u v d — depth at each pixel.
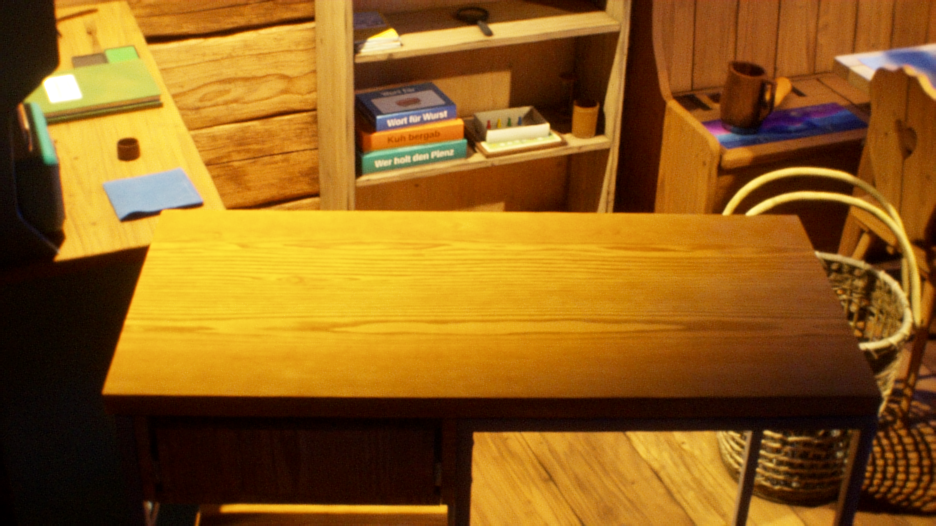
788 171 3.117
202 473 1.810
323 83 3.491
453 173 3.852
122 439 1.780
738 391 1.790
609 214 2.199
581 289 1.999
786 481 3.141
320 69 3.496
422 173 3.510
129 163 2.489
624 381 1.803
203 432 1.775
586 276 2.031
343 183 3.467
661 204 3.875
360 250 2.077
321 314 1.920
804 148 3.656
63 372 2.310
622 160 4.060
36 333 2.253
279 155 3.630
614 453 3.228
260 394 1.753
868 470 3.192
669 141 3.768
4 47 1.994
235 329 1.881
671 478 3.154
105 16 3.141
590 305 1.962
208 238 2.094
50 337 2.267
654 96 3.804
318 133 3.626
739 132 3.695
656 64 3.763
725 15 3.892
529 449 3.233
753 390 1.793
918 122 3.069
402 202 3.834
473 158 3.571
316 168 3.692
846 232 3.611
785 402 1.789
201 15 3.353
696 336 1.901
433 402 1.766
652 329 1.913
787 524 3.022
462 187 3.887
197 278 1.993
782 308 1.970
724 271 2.055
